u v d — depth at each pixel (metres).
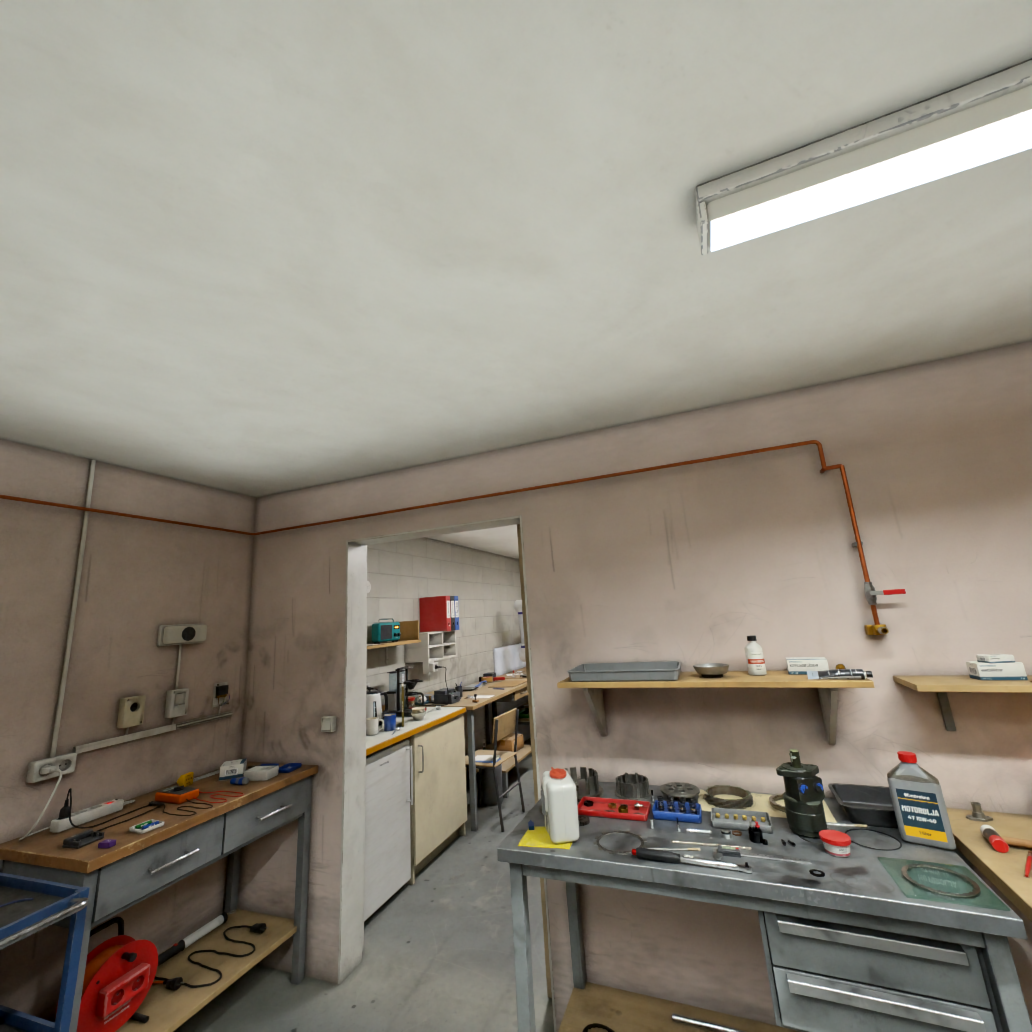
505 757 3.979
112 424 1.877
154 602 2.381
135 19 0.675
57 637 2.025
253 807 2.154
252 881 2.515
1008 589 1.610
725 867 1.267
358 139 0.845
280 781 2.270
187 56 0.717
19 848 1.747
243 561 2.859
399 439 2.199
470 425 2.092
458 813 3.566
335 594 2.642
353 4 0.668
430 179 0.927
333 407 1.842
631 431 2.176
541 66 0.753
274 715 2.652
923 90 0.835
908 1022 1.119
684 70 0.773
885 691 1.680
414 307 1.291
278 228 1.018
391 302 1.266
